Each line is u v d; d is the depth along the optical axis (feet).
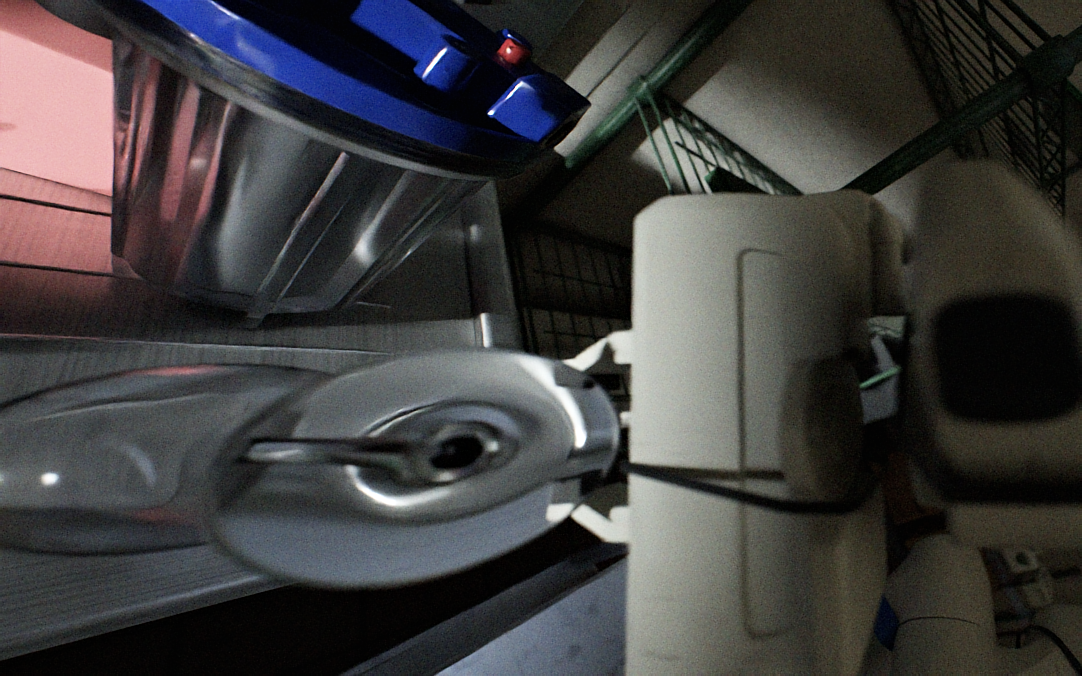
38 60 0.614
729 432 0.356
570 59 1.578
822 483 0.332
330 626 2.106
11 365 0.627
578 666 1.237
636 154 2.069
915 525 7.458
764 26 1.706
